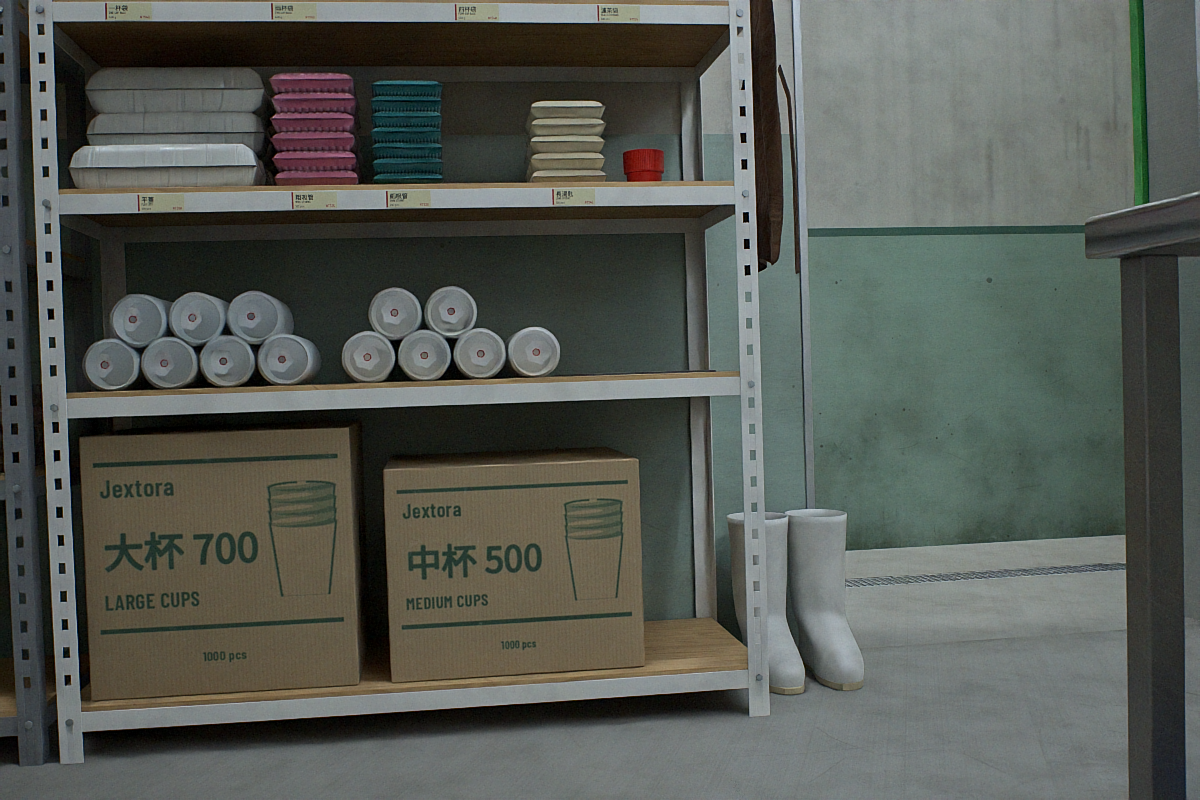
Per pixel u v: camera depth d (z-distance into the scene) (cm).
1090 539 426.8
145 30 223.5
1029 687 237.5
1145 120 306.1
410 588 218.8
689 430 268.7
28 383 207.6
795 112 270.2
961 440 425.5
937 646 274.7
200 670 213.9
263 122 230.0
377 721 229.0
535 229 261.4
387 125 218.2
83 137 246.2
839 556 253.1
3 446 205.1
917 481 423.5
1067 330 430.3
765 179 230.0
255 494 214.6
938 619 303.5
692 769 195.9
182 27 222.6
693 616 269.8
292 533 215.6
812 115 415.5
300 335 256.6
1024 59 425.9
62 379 206.3
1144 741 109.6
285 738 219.6
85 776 200.7
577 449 256.5
